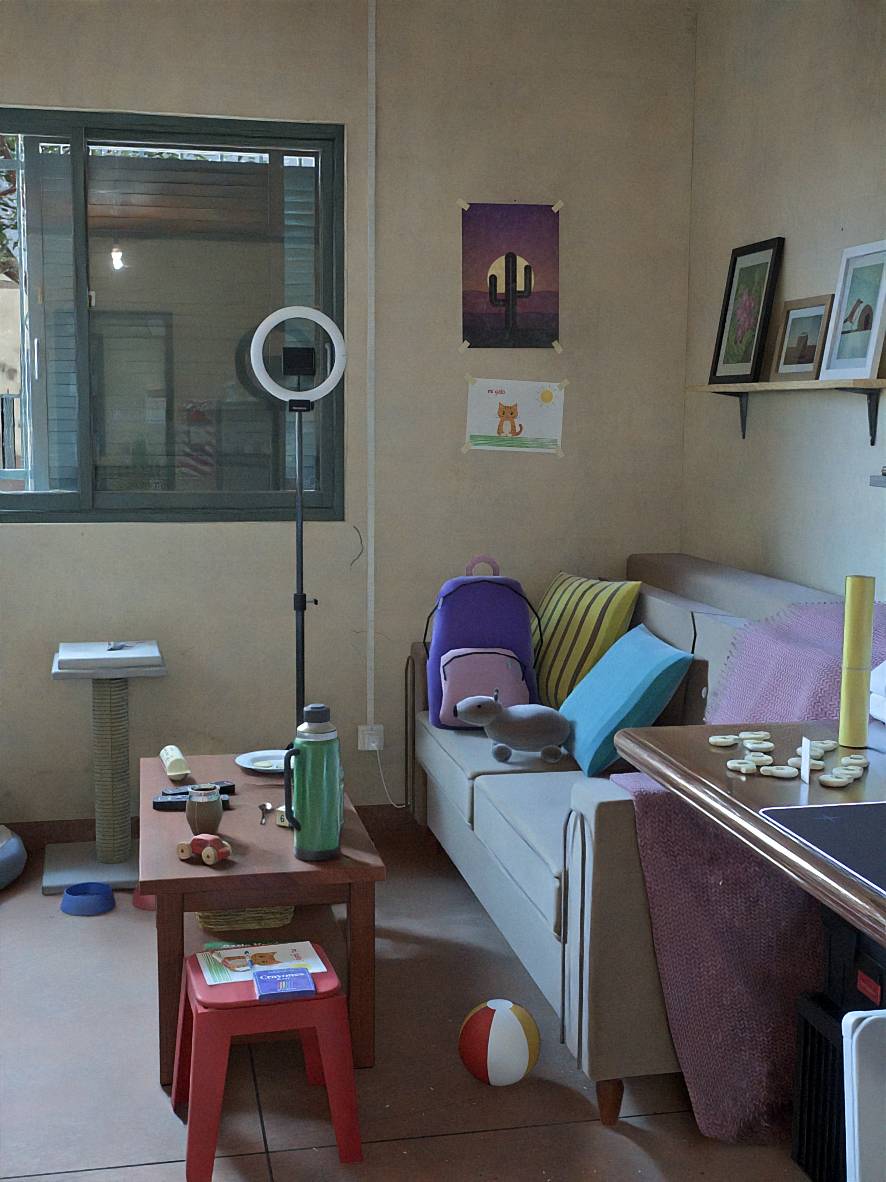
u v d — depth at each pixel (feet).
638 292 14.180
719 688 10.390
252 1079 9.018
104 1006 10.097
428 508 14.026
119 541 13.448
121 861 12.997
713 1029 8.319
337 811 9.035
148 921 11.777
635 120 13.944
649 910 8.160
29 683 13.447
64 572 13.380
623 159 13.970
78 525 13.346
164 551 13.546
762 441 12.641
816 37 11.499
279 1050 9.430
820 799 6.395
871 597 7.290
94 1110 8.601
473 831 10.988
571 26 13.692
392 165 13.514
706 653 10.773
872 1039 6.342
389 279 13.650
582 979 8.191
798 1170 7.995
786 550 12.212
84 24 12.782
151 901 12.029
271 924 10.568
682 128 14.052
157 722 13.748
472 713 11.209
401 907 12.166
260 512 13.804
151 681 13.684
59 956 11.008
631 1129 8.434
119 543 13.450
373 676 14.096
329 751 8.925
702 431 13.991
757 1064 8.404
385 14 13.317
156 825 9.743
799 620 9.859
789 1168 8.015
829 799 6.396
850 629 7.324
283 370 12.632
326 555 13.877
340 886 8.995
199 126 13.193
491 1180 7.860
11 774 13.524
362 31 13.294
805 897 8.250
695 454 14.178
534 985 10.538
